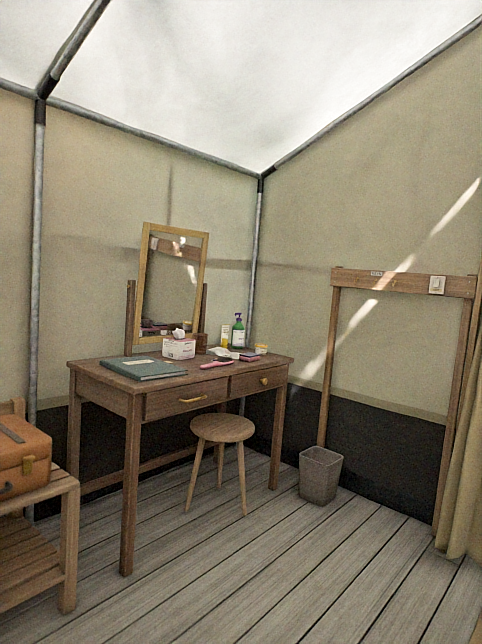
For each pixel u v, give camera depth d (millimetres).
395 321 2191
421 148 2081
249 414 2856
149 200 2098
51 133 1701
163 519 2005
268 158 2581
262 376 2091
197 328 2324
